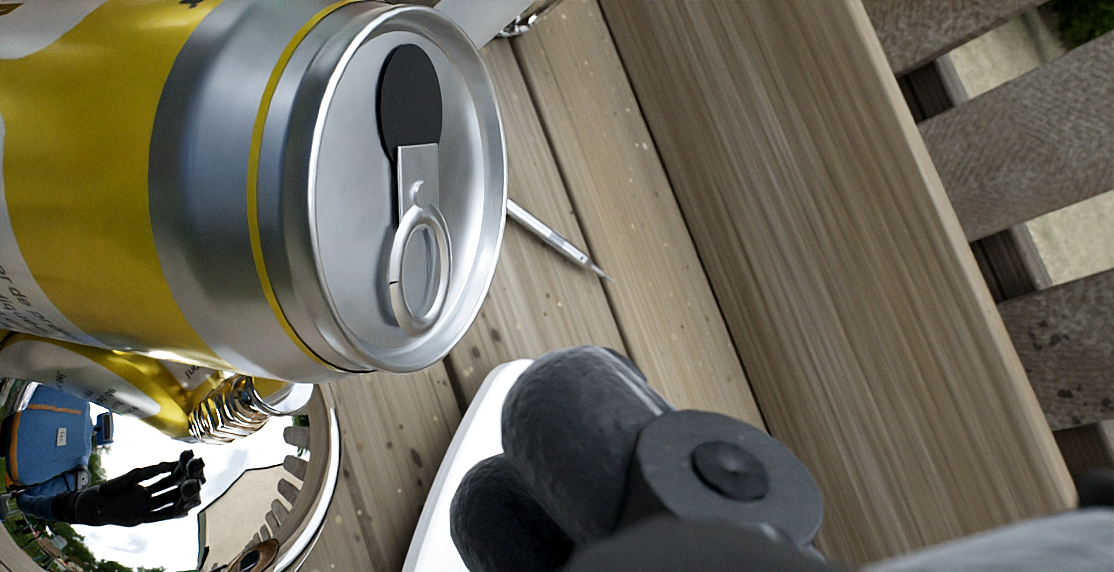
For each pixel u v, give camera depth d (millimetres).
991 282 445
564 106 378
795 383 389
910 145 339
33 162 97
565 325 324
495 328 296
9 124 99
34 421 135
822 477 386
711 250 409
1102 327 397
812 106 364
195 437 143
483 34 198
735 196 395
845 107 354
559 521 69
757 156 385
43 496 133
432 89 112
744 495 60
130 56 95
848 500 379
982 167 421
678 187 416
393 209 107
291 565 165
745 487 61
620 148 400
